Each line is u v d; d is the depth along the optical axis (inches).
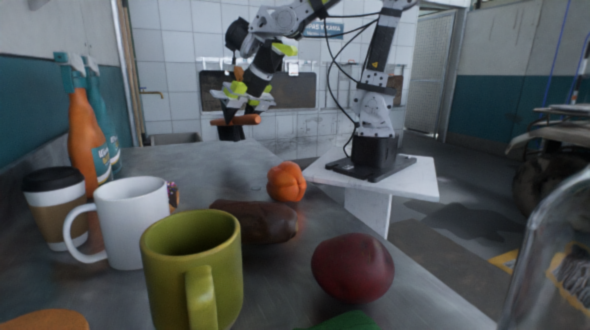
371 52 22.32
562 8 129.18
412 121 228.92
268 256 15.13
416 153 164.84
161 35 111.07
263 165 30.14
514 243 76.88
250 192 23.24
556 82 133.98
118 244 13.45
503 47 153.29
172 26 111.70
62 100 29.24
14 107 20.10
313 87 141.56
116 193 15.15
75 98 20.61
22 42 22.30
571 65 128.38
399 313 11.61
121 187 15.32
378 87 22.77
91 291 12.55
